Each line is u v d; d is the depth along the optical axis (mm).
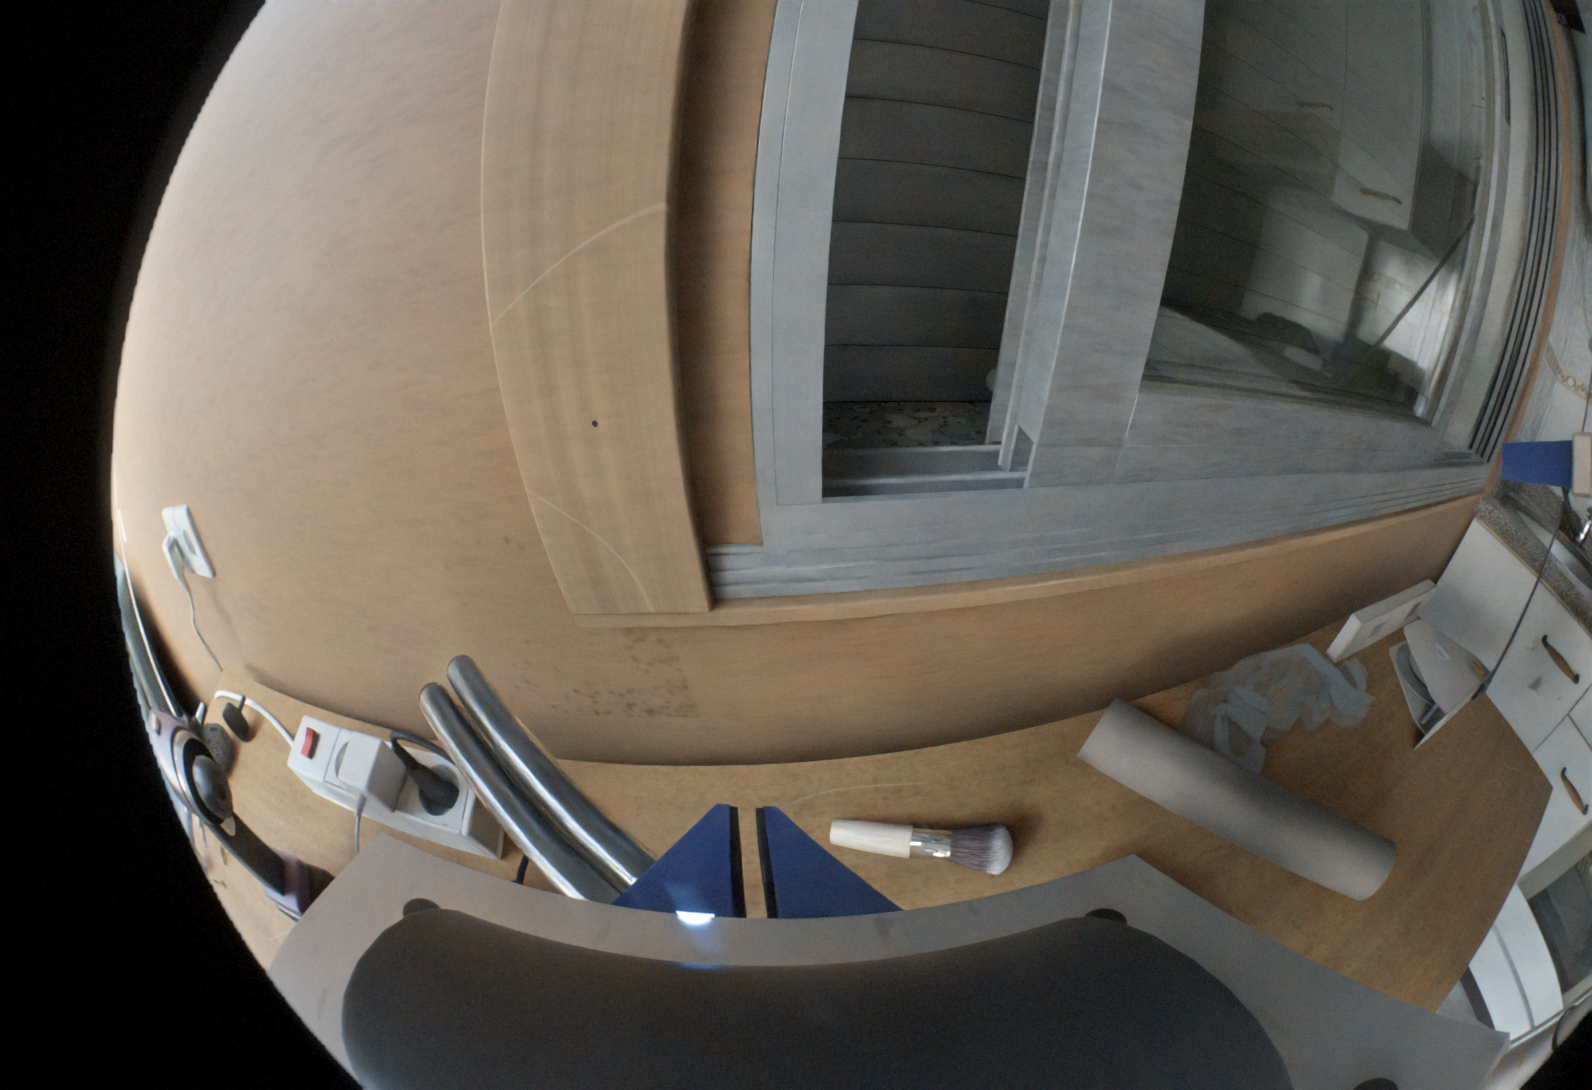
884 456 295
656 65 115
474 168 113
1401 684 380
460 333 146
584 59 102
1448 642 386
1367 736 332
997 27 256
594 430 180
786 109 146
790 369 202
